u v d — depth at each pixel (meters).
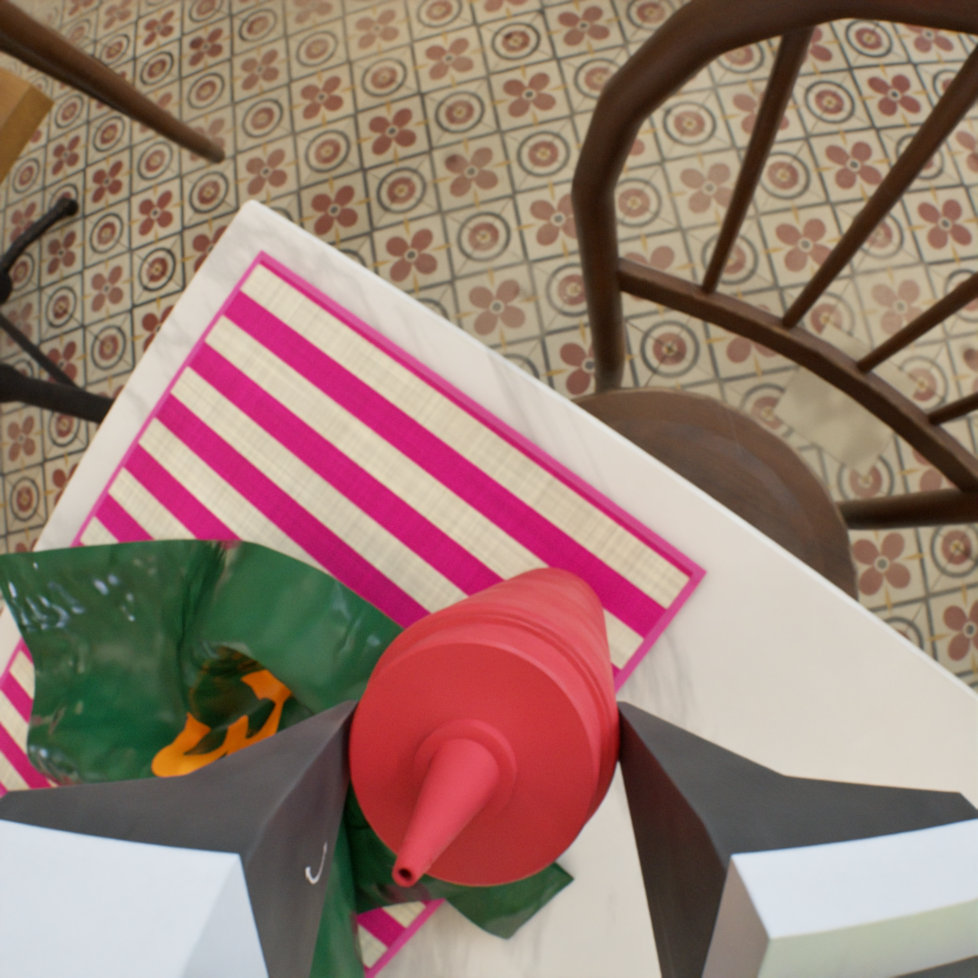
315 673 0.222
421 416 0.285
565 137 1.065
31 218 1.285
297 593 0.237
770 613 0.255
